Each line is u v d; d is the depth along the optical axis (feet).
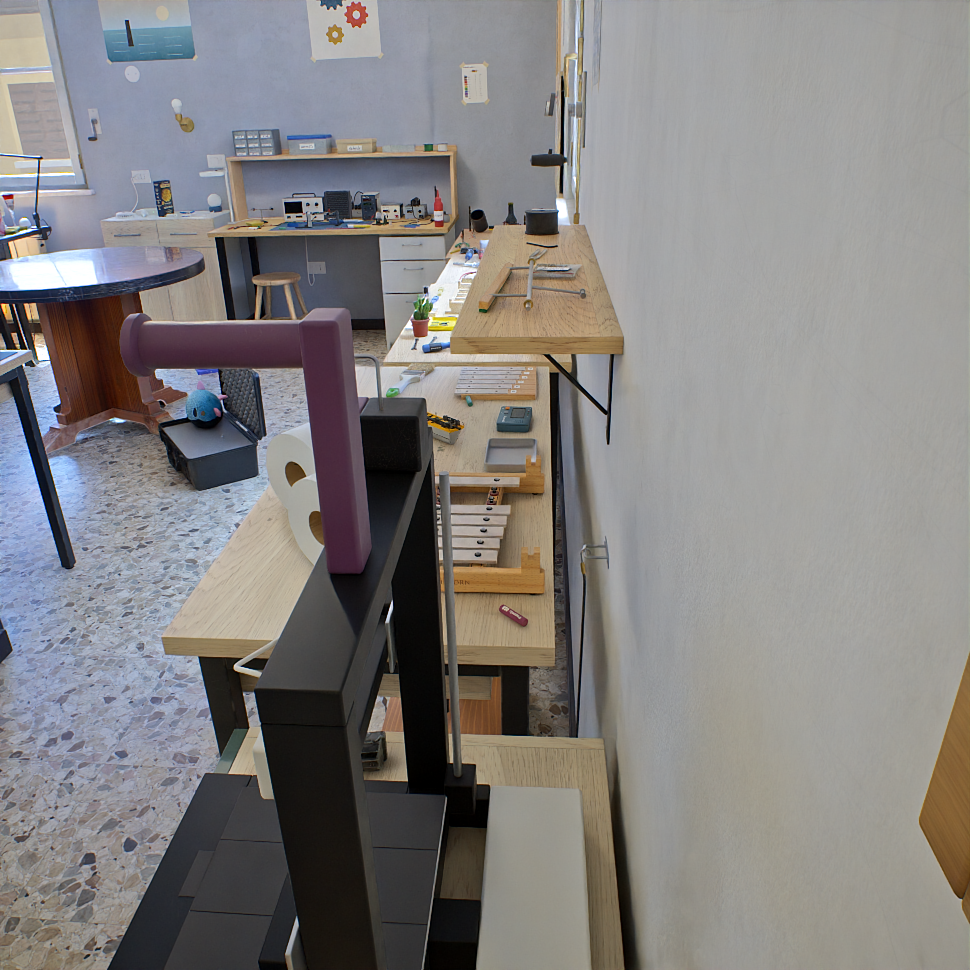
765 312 1.047
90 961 4.649
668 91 1.865
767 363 1.037
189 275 11.575
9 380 7.656
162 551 9.072
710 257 1.393
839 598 0.778
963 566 0.548
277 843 2.212
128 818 5.620
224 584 3.500
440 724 2.439
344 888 1.327
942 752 0.409
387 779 2.808
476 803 2.528
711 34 1.386
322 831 1.271
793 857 0.903
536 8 15.018
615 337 2.849
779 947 0.946
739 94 1.188
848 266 0.762
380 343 16.856
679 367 1.699
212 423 11.265
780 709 0.963
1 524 9.756
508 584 3.351
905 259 0.640
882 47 0.682
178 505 10.128
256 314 16.083
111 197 17.074
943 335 0.579
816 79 0.850
